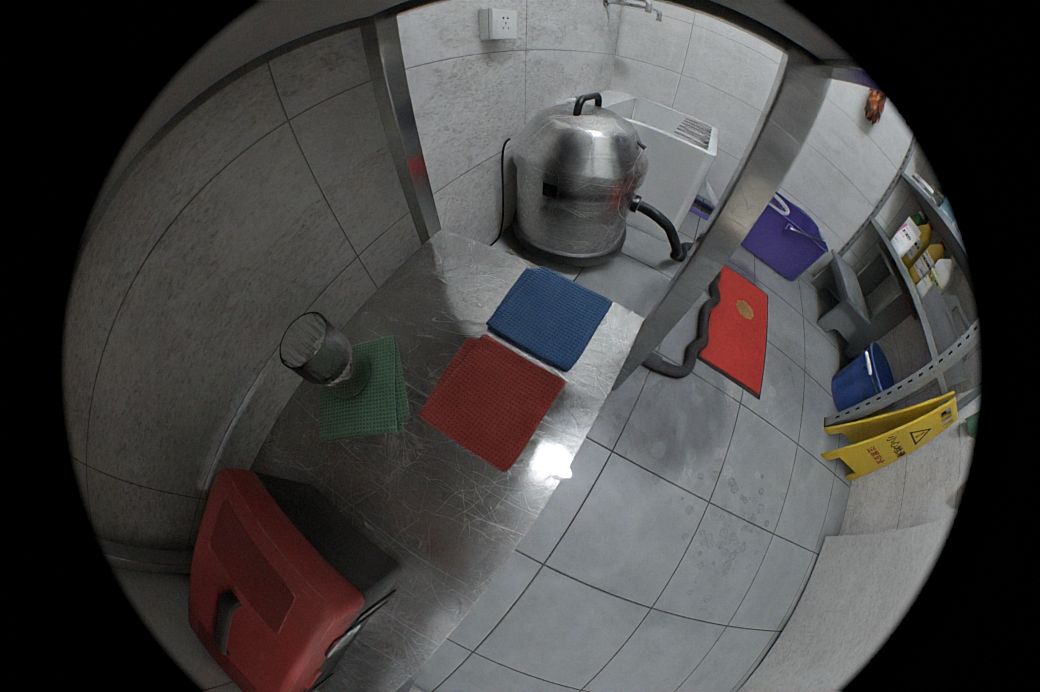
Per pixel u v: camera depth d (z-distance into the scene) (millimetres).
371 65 181
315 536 213
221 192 157
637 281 804
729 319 753
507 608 465
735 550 489
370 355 402
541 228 683
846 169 367
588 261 740
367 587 194
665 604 451
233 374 302
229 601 96
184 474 217
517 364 397
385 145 343
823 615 214
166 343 163
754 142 123
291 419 367
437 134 415
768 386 669
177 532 175
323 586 151
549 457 357
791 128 85
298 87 143
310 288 390
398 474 344
